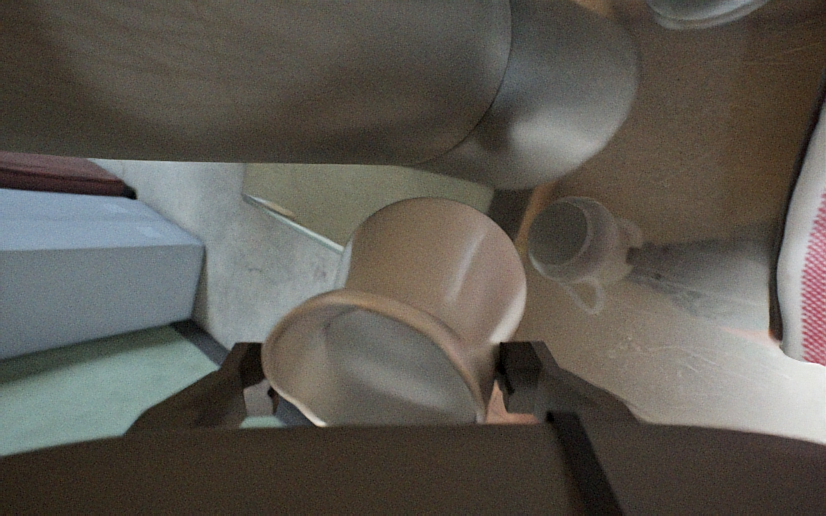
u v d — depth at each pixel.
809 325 0.214
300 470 0.084
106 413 1.366
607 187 0.268
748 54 0.233
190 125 0.165
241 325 1.757
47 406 1.359
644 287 0.261
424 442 0.091
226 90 0.155
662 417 0.261
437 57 0.218
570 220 0.281
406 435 0.093
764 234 0.232
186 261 1.810
